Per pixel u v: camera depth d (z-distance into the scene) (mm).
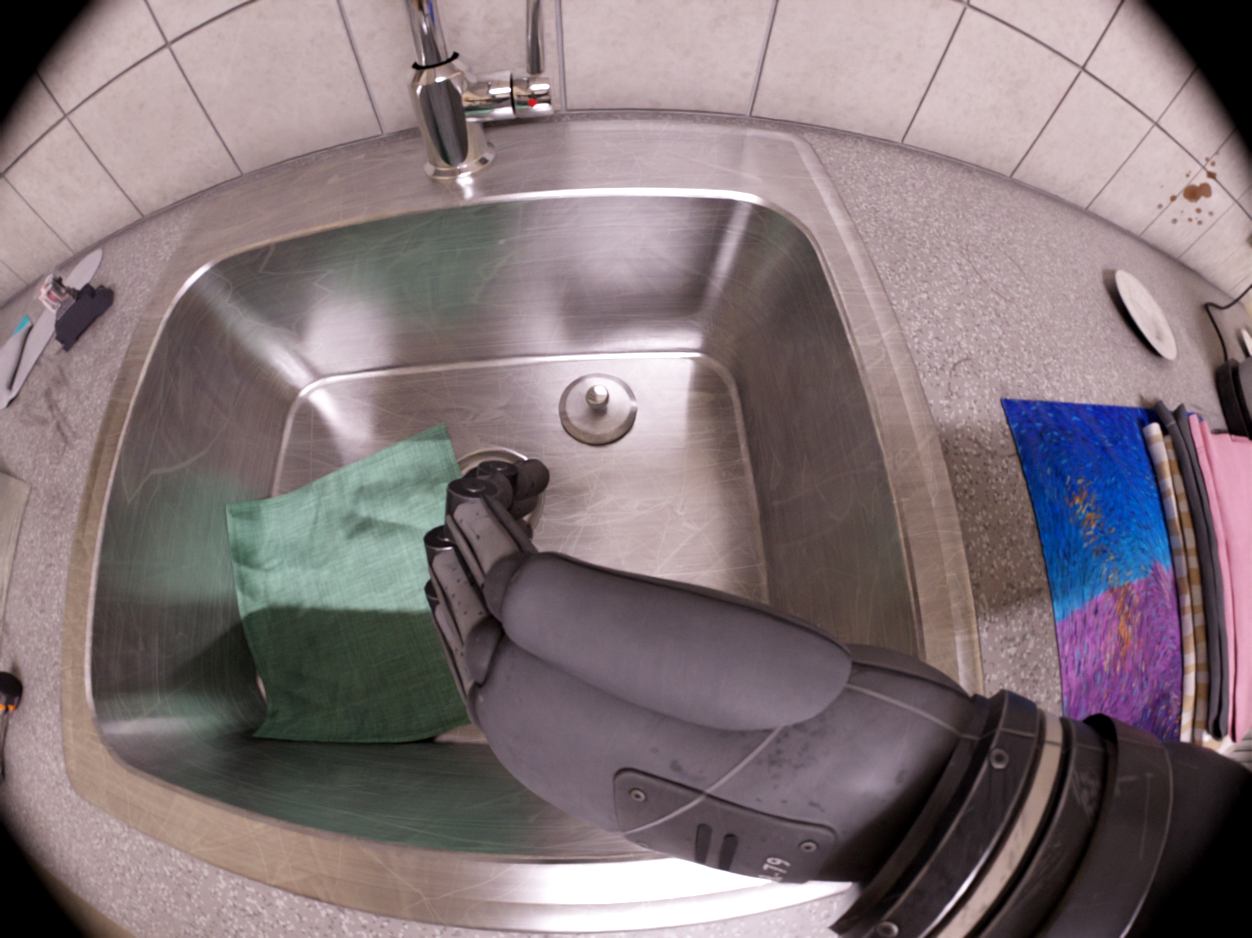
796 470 307
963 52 215
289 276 291
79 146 178
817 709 62
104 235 278
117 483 199
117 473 199
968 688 169
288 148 282
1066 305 265
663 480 385
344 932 126
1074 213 325
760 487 370
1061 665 172
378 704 314
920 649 179
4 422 208
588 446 393
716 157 285
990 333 245
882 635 207
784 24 228
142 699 188
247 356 330
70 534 181
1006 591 188
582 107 301
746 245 306
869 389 223
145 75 162
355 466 381
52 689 144
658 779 69
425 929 132
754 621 72
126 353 224
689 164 281
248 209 273
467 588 112
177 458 256
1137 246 330
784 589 325
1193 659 155
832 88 275
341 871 137
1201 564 168
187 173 264
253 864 130
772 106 298
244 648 304
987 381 231
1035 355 242
